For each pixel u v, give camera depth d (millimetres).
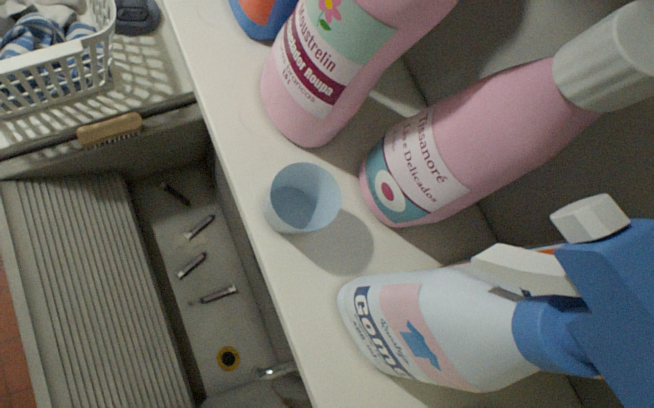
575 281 168
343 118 353
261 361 1180
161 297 1106
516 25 318
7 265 932
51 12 988
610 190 290
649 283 151
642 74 178
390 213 368
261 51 441
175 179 1309
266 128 421
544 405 358
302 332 374
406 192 333
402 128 333
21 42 895
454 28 370
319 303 380
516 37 321
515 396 360
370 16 248
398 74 433
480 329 228
